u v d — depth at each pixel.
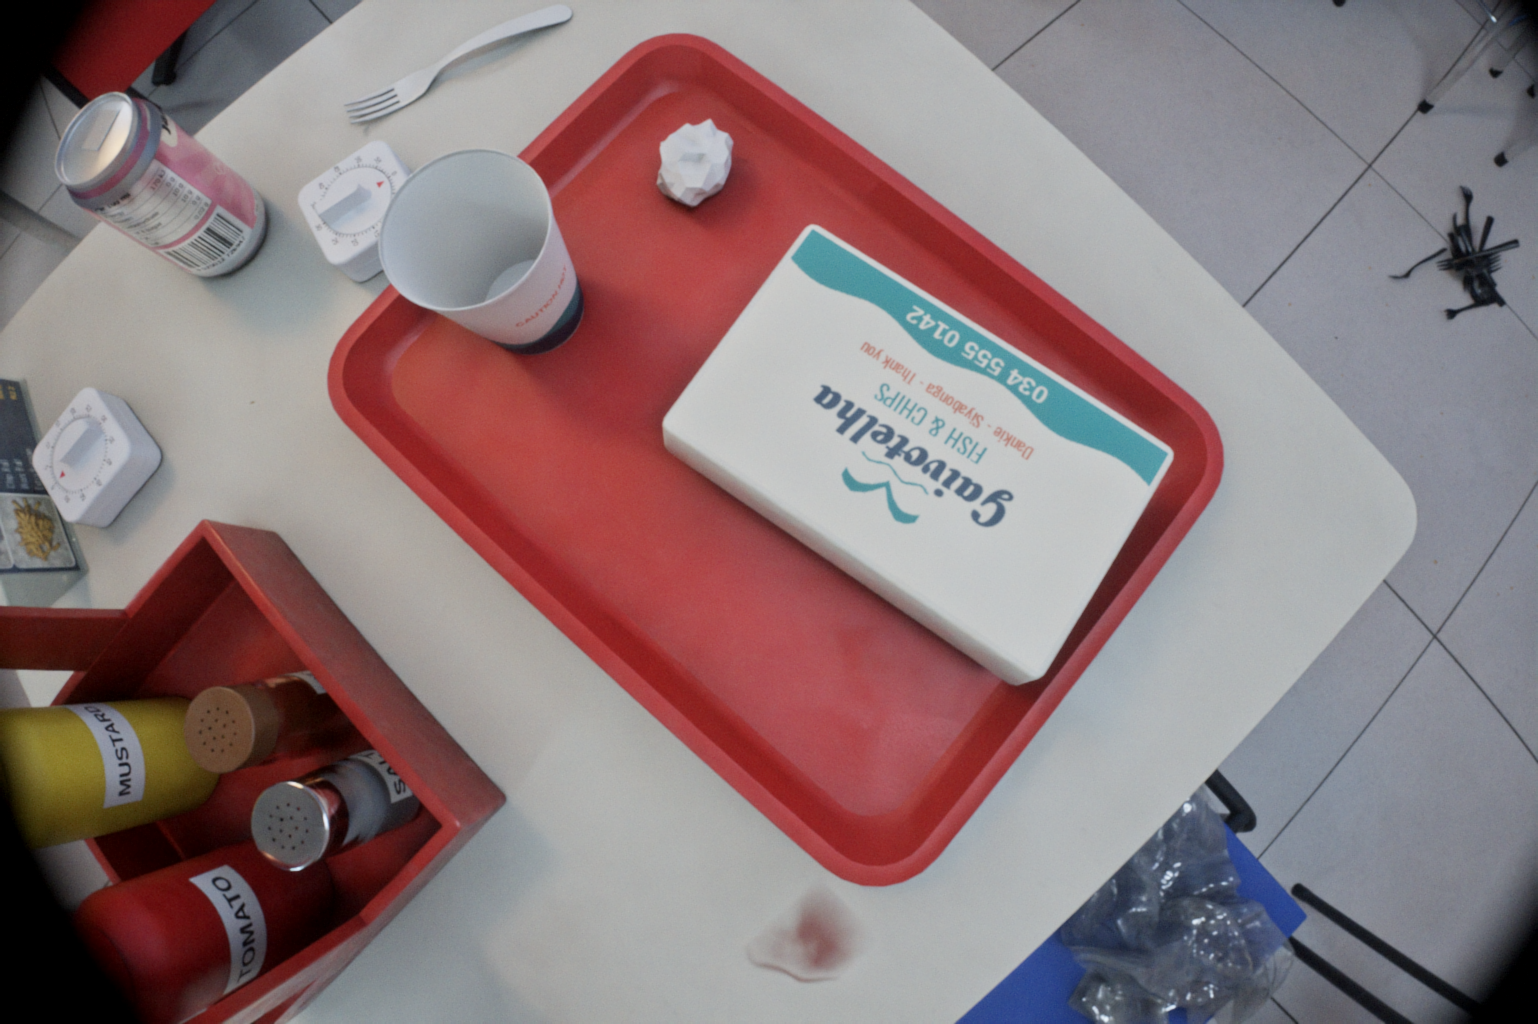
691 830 0.363
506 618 0.383
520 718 0.373
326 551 0.390
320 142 0.437
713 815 0.364
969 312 0.409
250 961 0.282
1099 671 0.375
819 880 0.358
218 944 0.265
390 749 0.318
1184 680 0.374
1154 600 0.382
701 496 0.391
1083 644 0.357
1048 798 0.364
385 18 0.454
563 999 0.348
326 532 0.392
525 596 0.363
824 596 0.381
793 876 0.359
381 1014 0.345
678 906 0.356
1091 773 0.366
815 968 0.350
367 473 0.397
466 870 0.359
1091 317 0.388
